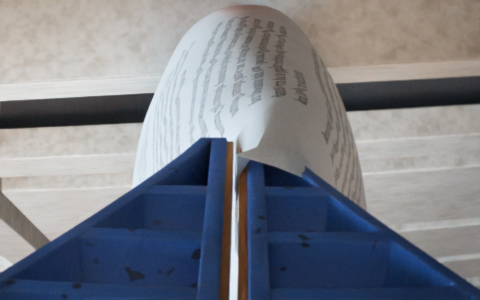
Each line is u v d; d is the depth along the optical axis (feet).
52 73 1.150
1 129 1.498
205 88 0.618
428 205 1.915
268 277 0.289
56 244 0.316
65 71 1.149
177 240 0.318
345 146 0.568
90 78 1.143
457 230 2.233
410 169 1.624
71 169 1.539
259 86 0.511
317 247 0.313
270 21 0.938
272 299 0.276
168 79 0.914
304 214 0.356
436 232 2.240
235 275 0.472
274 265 0.318
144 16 1.169
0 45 1.173
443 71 1.134
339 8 1.148
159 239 0.320
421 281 0.293
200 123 0.542
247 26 0.869
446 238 2.338
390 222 2.074
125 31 1.164
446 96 1.496
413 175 1.651
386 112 1.443
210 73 0.655
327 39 1.132
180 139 0.603
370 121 1.440
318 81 0.657
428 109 1.438
